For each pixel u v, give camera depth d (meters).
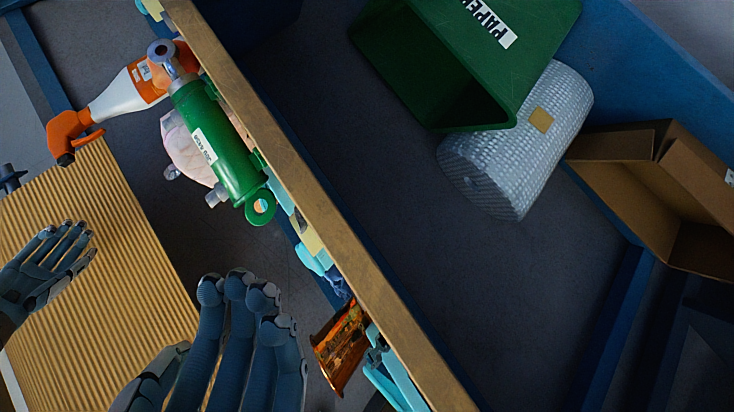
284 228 0.733
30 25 0.851
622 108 0.689
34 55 0.802
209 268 0.707
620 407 0.746
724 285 0.912
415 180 0.875
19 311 0.379
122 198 0.545
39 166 0.725
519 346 0.758
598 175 0.735
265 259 0.733
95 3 0.911
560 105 0.669
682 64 0.558
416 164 0.895
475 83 0.752
